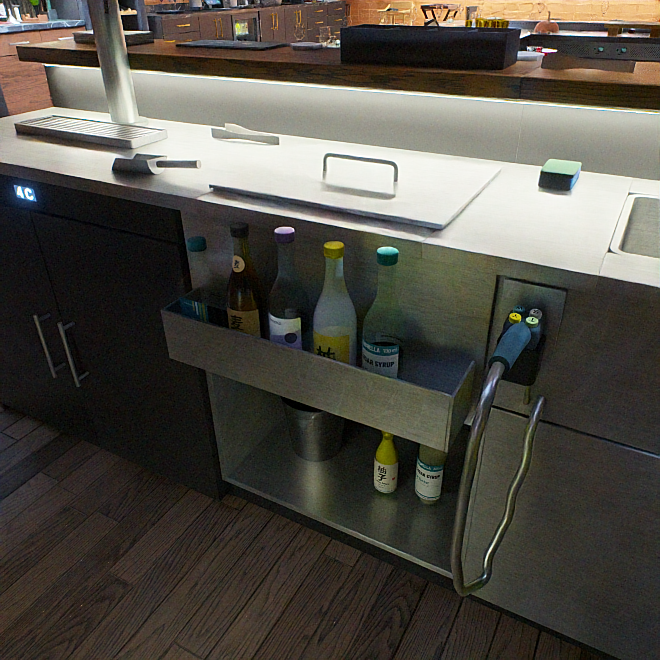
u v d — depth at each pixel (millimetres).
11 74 4943
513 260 858
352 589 1401
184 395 1440
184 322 1131
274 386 1092
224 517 1590
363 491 1509
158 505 1629
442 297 960
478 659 1255
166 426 1546
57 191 1313
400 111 1359
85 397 1689
